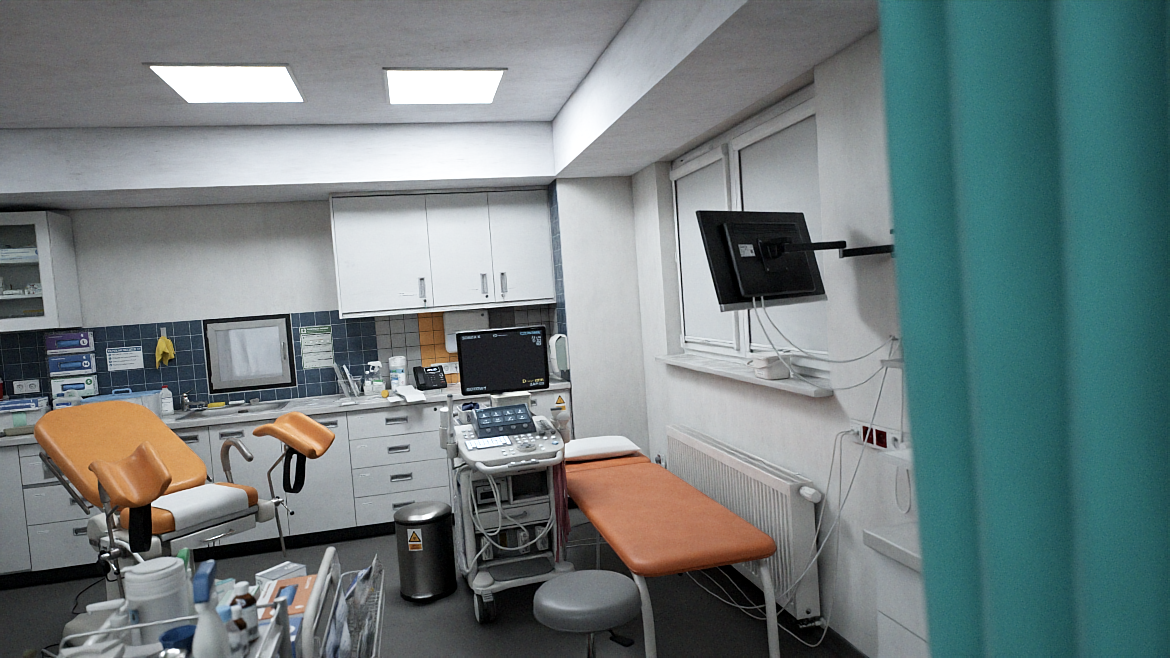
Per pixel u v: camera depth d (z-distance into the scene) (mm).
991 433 436
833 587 2606
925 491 512
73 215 4549
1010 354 428
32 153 3882
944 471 501
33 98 3385
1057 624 426
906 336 511
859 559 2578
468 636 3095
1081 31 352
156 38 2777
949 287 489
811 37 2280
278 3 2543
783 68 2594
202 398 4754
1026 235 420
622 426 4830
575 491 3366
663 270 4355
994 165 425
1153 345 350
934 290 494
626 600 1996
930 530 511
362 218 4648
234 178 4122
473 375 3388
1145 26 344
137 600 1561
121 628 1356
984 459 441
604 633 3035
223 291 4770
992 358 433
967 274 440
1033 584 430
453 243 4790
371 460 4470
